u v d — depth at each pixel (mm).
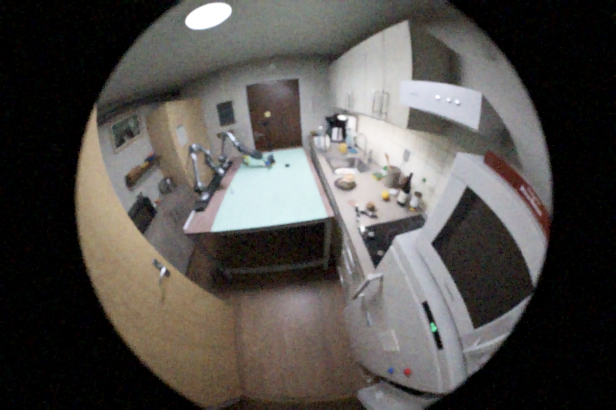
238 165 1681
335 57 1656
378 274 432
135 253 281
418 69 378
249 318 1031
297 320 1060
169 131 1139
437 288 220
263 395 327
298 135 2488
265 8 339
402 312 289
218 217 955
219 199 1134
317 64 1723
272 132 2378
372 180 1215
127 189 734
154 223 946
